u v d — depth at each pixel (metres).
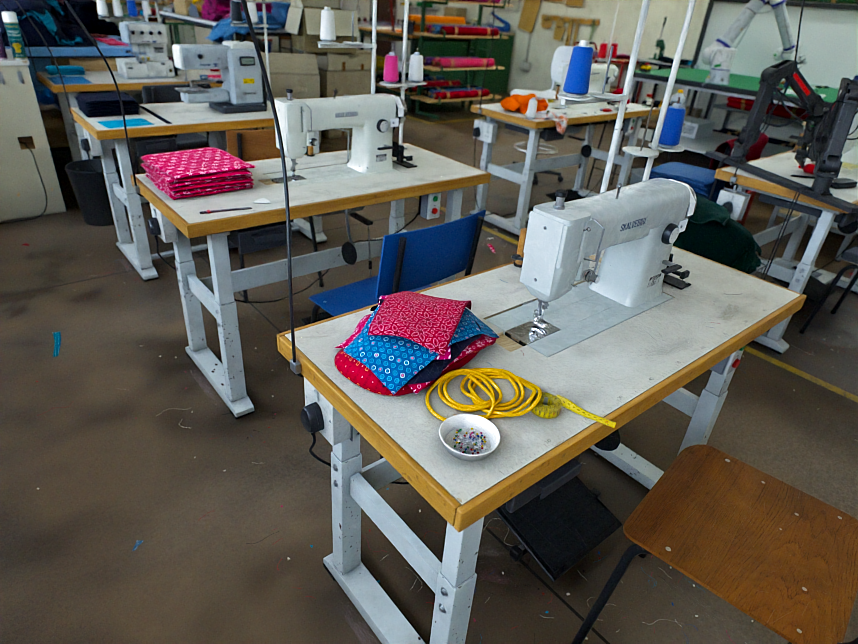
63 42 3.740
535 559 1.493
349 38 5.377
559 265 1.072
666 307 1.334
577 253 1.092
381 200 1.966
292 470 1.814
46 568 1.463
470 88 7.420
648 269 1.304
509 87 9.407
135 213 2.718
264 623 1.376
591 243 1.110
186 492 1.708
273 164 2.155
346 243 2.138
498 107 3.630
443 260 1.675
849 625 1.475
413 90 7.401
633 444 2.032
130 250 3.035
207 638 1.335
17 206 3.415
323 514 1.671
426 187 2.072
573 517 1.607
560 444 0.896
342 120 1.993
